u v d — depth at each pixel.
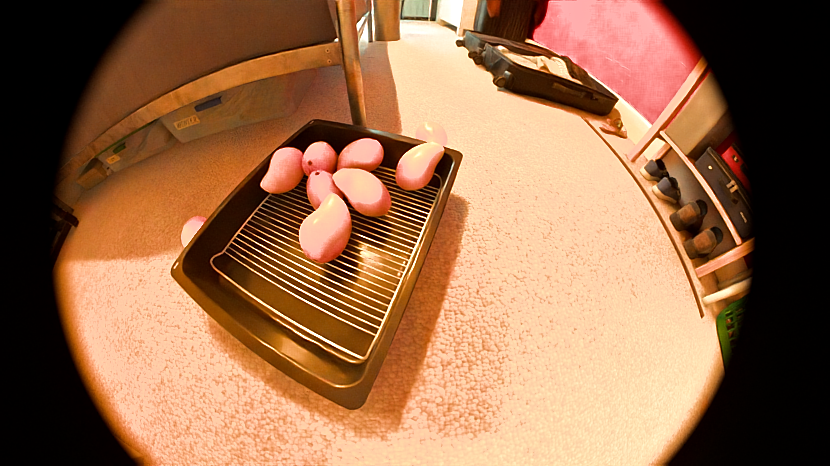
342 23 0.281
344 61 0.353
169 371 0.234
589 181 0.509
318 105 0.660
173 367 0.240
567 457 0.191
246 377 0.258
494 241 0.397
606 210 0.455
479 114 0.645
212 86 0.322
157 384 0.214
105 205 0.442
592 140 0.644
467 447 0.222
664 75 0.424
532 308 0.330
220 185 0.465
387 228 0.399
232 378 0.254
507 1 0.987
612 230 0.421
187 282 0.229
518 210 0.438
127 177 0.521
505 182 0.480
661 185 0.480
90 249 0.336
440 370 0.284
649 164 0.523
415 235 0.393
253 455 0.193
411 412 0.252
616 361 0.267
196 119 0.516
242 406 0.233
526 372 0.277
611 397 0.233
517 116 0.664
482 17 1.156
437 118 0.614
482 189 0.465
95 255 0.328
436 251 0.384
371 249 0.374
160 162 0.546
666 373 0.228
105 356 0.200
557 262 0.376
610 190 0.499
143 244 0.365
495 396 0.261
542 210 0.441
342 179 0.317
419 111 0.634
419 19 1.942
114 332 0.238
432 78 0.802
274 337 0.236
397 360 0.291
